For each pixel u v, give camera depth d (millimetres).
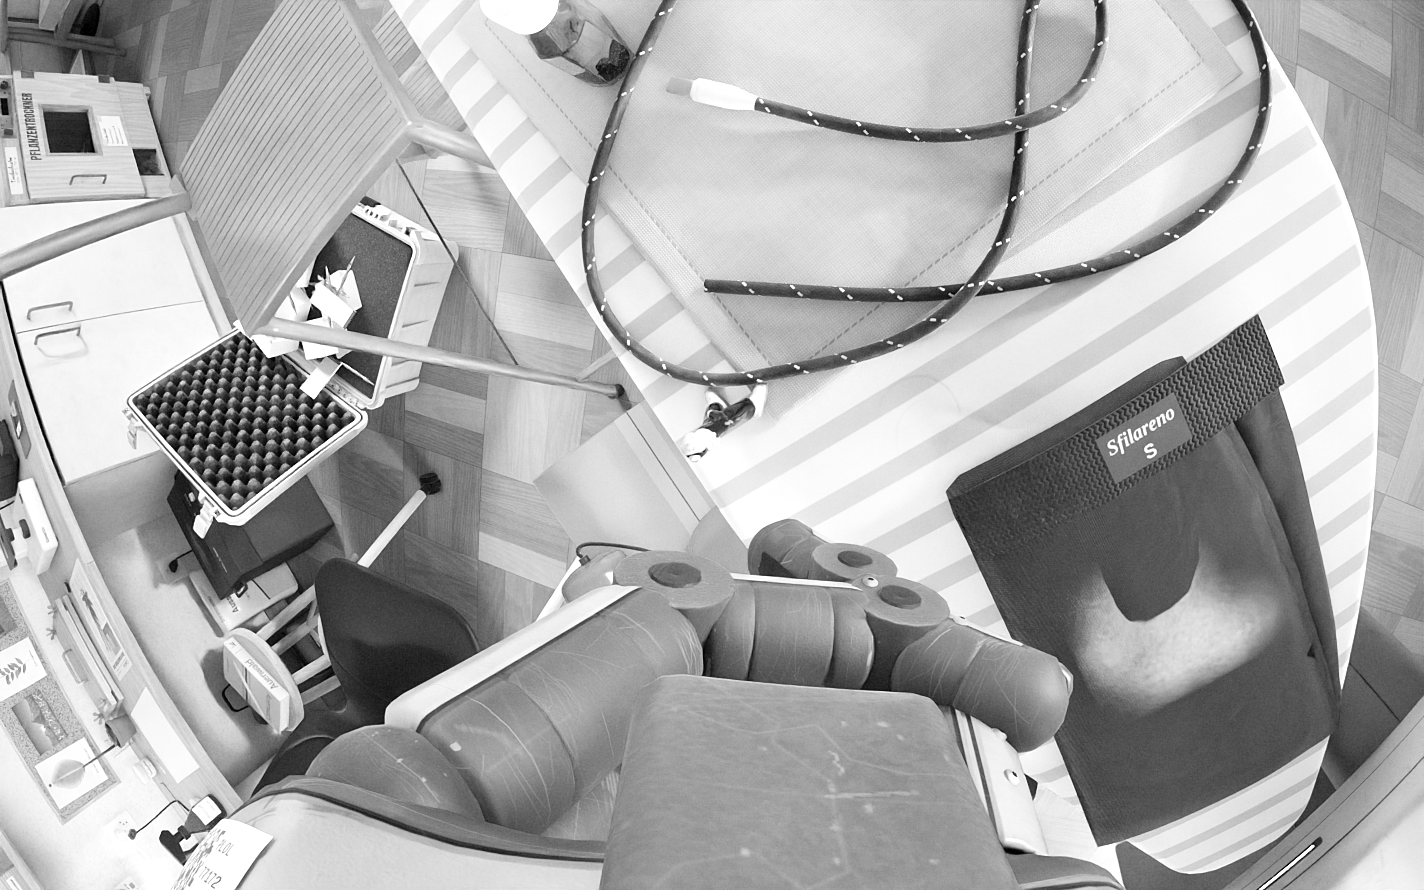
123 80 1552
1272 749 240
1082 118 223
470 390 1408
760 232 275
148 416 1067
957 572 293
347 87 442
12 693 929
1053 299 249
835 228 266
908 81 239
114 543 1406
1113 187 228
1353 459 219
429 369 1427
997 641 84
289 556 1608
